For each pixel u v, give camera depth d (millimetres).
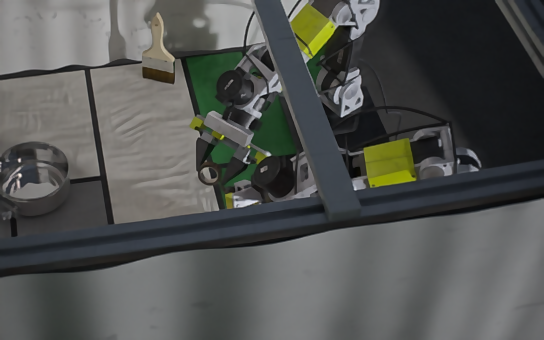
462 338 1249
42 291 999
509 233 1095
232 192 1692
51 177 2009
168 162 2050
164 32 2248
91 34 2195
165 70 2195
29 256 993
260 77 1868
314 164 1074
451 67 3546
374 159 1551
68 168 1940
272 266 1041
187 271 1030
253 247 1011
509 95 3445
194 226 1034
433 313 1181
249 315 1101
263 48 1834
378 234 1048
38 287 994
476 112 3378
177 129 2120
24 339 1059
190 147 2082
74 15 2161
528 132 3311
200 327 1112
